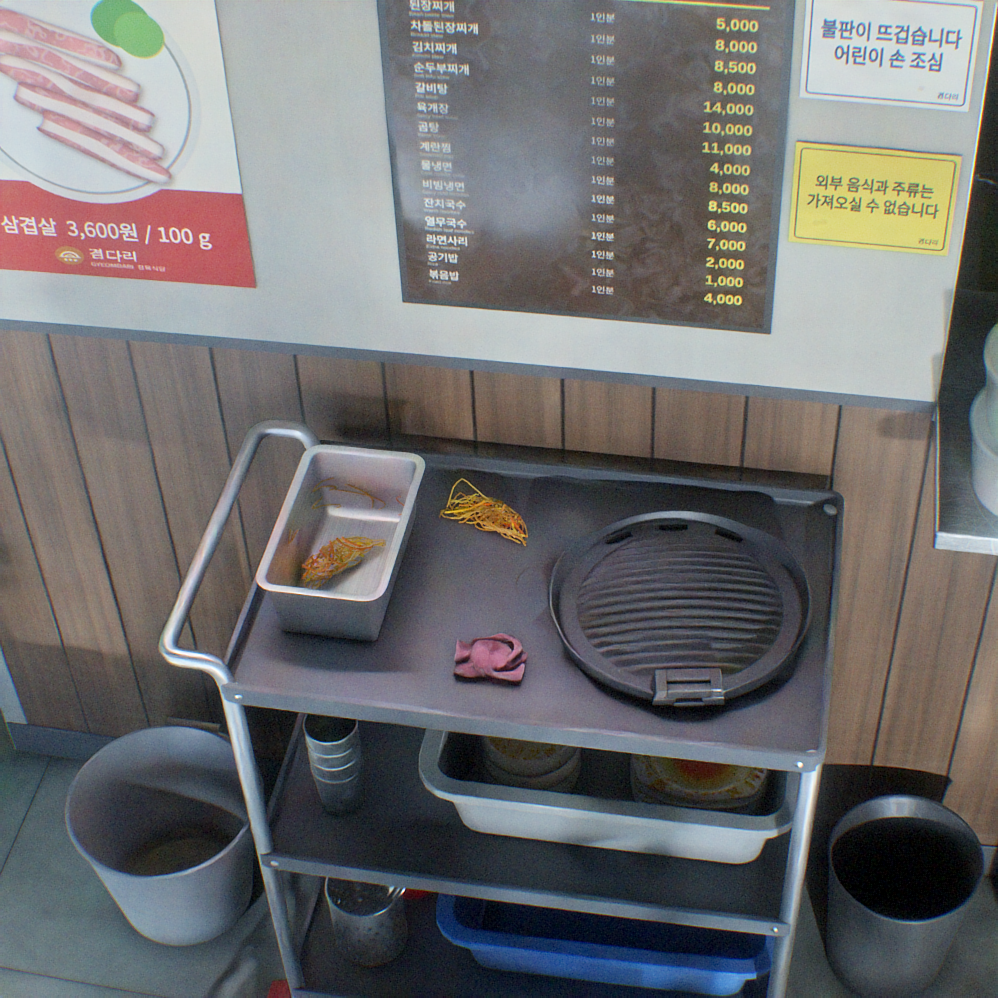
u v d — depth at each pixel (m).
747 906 2.306
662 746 2.055
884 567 2.467
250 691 2.128
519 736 2.090
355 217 2.226
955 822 2.671
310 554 2.314
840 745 2.742
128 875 2.658
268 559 2.176
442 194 2.174
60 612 2.875
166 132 2.184
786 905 2.235
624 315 2.249
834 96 1.980
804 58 1.955
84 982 2.809
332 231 2.247
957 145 1.995
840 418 2.301
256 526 2.646
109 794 2.877
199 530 2.676
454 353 2.348
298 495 2.267
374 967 2.655
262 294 2.339
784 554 2.258
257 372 2.435
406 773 2.490
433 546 2.323
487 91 2.062
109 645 2.910
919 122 1.985
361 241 2.250
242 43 2.080
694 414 2.343
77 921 2.896
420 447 2.475
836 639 2.583
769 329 2.222
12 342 2.482
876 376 2.244
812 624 2.199
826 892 2.889
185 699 2.970
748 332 2.231
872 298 2.163
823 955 2.801
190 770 2.921
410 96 2.085
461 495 2.392
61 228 2.319
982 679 2.584
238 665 2.184
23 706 3.076
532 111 2.069
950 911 2.539
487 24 2.001
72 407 2.548
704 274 2.183
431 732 2.363
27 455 2.635
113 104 2.168
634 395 2.340
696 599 2.199
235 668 2.179
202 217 2.265
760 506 2.355
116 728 3.066
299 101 2.122
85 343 2.457
